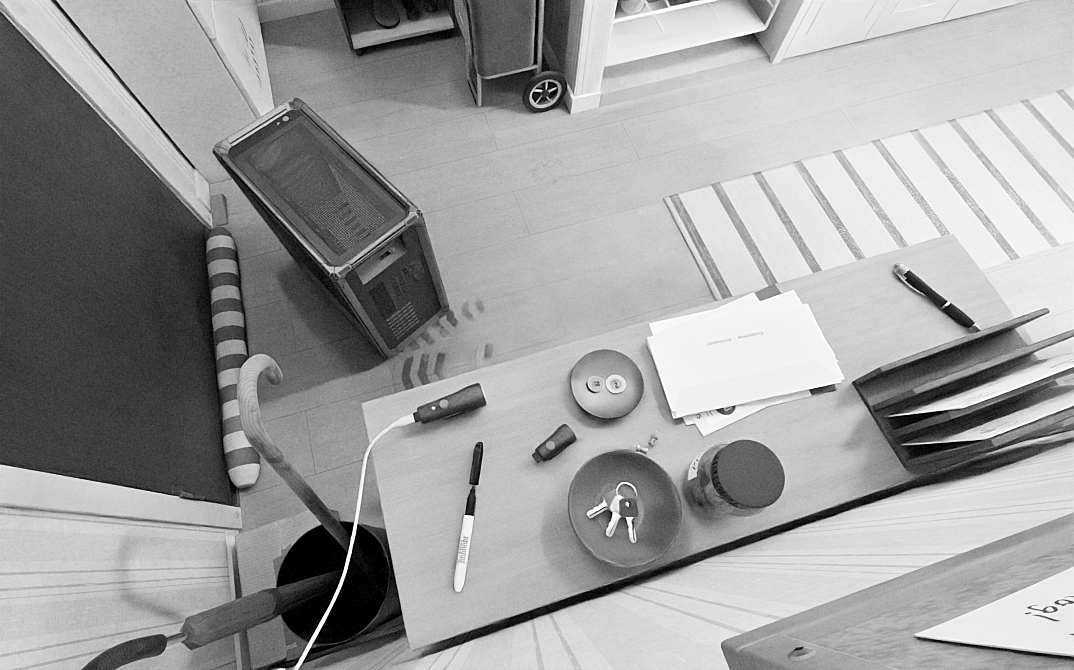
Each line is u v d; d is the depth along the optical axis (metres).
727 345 0.697
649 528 0.608
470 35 1.661
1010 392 0.571
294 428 1.503
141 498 1.042
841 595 0.276
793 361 0.687
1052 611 0.143
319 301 1.659
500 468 0.650
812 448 0.658
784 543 0.546
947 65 2.043
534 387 0.690
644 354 0.707
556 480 0.644
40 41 1.134
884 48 2.080
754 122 1.936
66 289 1.017
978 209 1.778
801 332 0.703
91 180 1.194
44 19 1.190
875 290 0.743
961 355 0.696
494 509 0.631
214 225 1.771
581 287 1.675
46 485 0.832
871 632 0.175
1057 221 1.758
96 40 1.332
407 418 0.651
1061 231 1.743
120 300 1.175
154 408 1.186
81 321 1.033
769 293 0.738
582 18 1.627
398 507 0.633
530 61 1.780
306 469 1.459
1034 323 1.620
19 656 0.725
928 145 1.885
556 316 1.636
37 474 0.822
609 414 0.664
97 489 0.935
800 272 1.687
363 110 1.966
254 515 1.412
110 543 0.945
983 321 0.724
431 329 1.620
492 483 0.643
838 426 0.668
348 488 1.439
